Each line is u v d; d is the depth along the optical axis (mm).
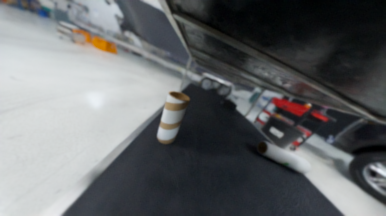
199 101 1080
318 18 128
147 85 1714
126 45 3834
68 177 359
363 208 878
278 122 1111
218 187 290
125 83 1410
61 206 151
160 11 2590
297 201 350
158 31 2917
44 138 435
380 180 1132
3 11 2555
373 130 1301
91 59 1794
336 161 2007
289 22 154
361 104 344
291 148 1574
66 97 717
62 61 1234
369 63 159
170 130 331
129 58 3778
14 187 283
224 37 282
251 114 3109
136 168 250
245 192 308
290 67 312
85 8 5586
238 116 1152
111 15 5717
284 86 609
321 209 355
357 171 1298
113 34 6153
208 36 351
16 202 262
